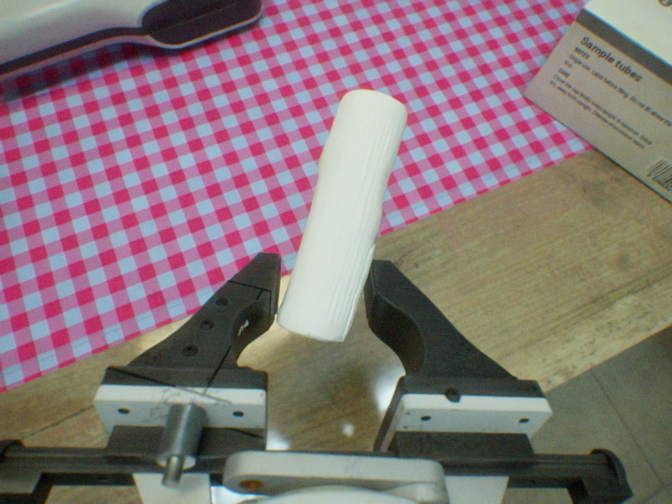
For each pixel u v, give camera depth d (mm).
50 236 285
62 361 260
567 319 289
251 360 268
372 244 172
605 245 309
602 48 278
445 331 150
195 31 323
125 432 113
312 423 258
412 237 302
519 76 353
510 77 352
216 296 150
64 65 328
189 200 299
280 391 263
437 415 117
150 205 296
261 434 116
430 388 119
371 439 258
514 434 126
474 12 372
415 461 105
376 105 167
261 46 346
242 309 147
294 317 163
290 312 165
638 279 302
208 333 136
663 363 1105
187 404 107
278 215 300
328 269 163
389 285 166
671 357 1111
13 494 105
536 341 283
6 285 273
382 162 169
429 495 99
